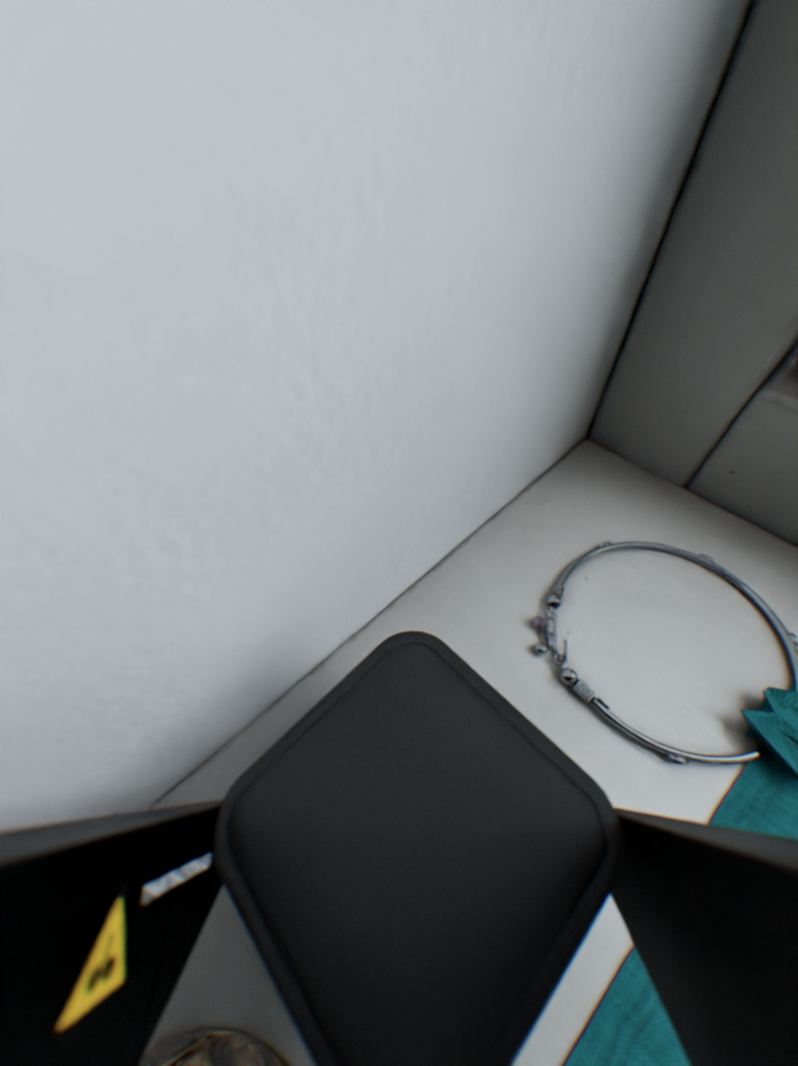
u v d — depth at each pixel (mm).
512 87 66
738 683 126
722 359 137
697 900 53
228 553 83
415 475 114
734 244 118
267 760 82
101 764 94
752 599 141
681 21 83
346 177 57
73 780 91
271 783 78
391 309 75
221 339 58
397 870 67
